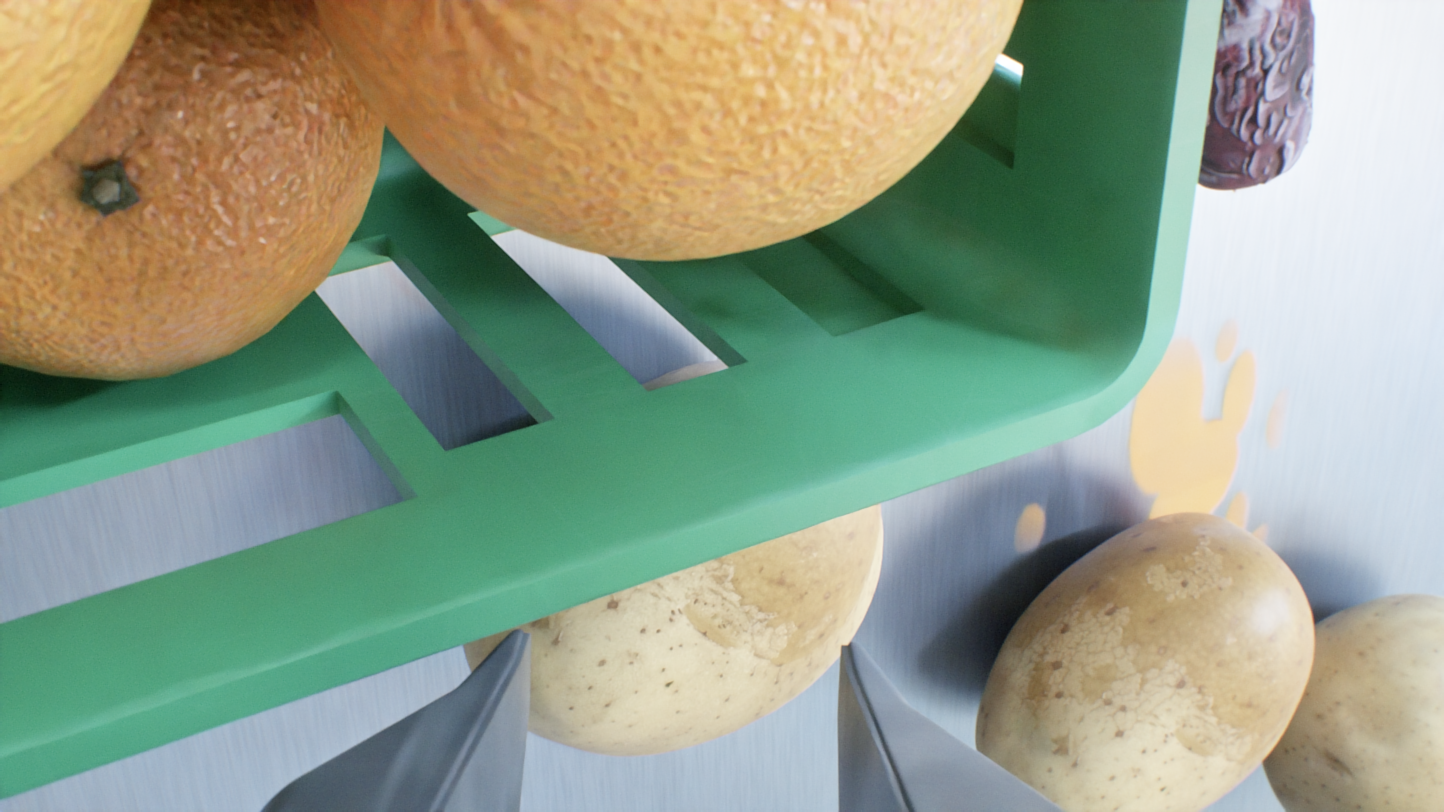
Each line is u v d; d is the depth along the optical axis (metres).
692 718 0.345
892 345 0.278
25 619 0.227
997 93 0.286
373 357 0.345
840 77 0.177
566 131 0.178
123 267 0.231
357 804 0.220
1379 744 0.492
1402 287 0.481
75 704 0.214
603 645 0.333
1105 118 0.260
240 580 0.233
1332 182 0.449
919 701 0.466
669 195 0.183
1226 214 0.437
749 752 0.445
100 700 0.215
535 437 0.259
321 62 0.237
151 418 0.264
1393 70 0.441
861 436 0.258
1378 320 0.483
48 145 0.163
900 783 0.233
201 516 0.344
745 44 0.171
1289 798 0.520
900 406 0.264
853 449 0.255
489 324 0.284
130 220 0.229
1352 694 0.494
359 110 0.246
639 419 0.262
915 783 0.232
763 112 0.176
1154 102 0.250
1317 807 0.512
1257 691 0.423
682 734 0.349
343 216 0.251
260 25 0.229
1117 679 0.422
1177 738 0.424
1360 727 0.493
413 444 0.258
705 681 0.340
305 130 0.236
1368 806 0.502
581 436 0.259
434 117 0.185
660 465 0.253
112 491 0.332
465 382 0.357
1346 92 0.437
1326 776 0.503
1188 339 0.451
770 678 0.347
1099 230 0.267
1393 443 0.511
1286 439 0.487
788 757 0.452
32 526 0.328
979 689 0.475
